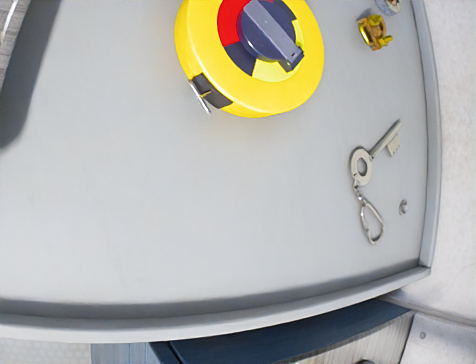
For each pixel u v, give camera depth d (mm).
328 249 283
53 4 215
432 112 343
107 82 226
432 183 337
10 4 200
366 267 302
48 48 213
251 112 239
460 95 307
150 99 236
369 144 307
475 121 286
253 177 259
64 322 198
